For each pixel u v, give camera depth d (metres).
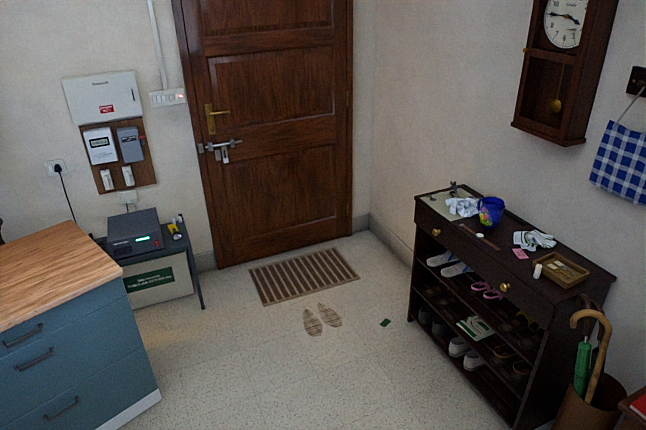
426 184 2.666
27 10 2.029
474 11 1.978
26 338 1.524
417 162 2.703
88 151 2.367
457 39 2.127
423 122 2.551
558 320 1.562
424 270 2.447
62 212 2.527
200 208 2.879
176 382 2.258
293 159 2.956
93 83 2.228
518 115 1.738
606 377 1.655
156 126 2.531
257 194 2.965
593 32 1.387
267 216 3.076
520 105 1.716
